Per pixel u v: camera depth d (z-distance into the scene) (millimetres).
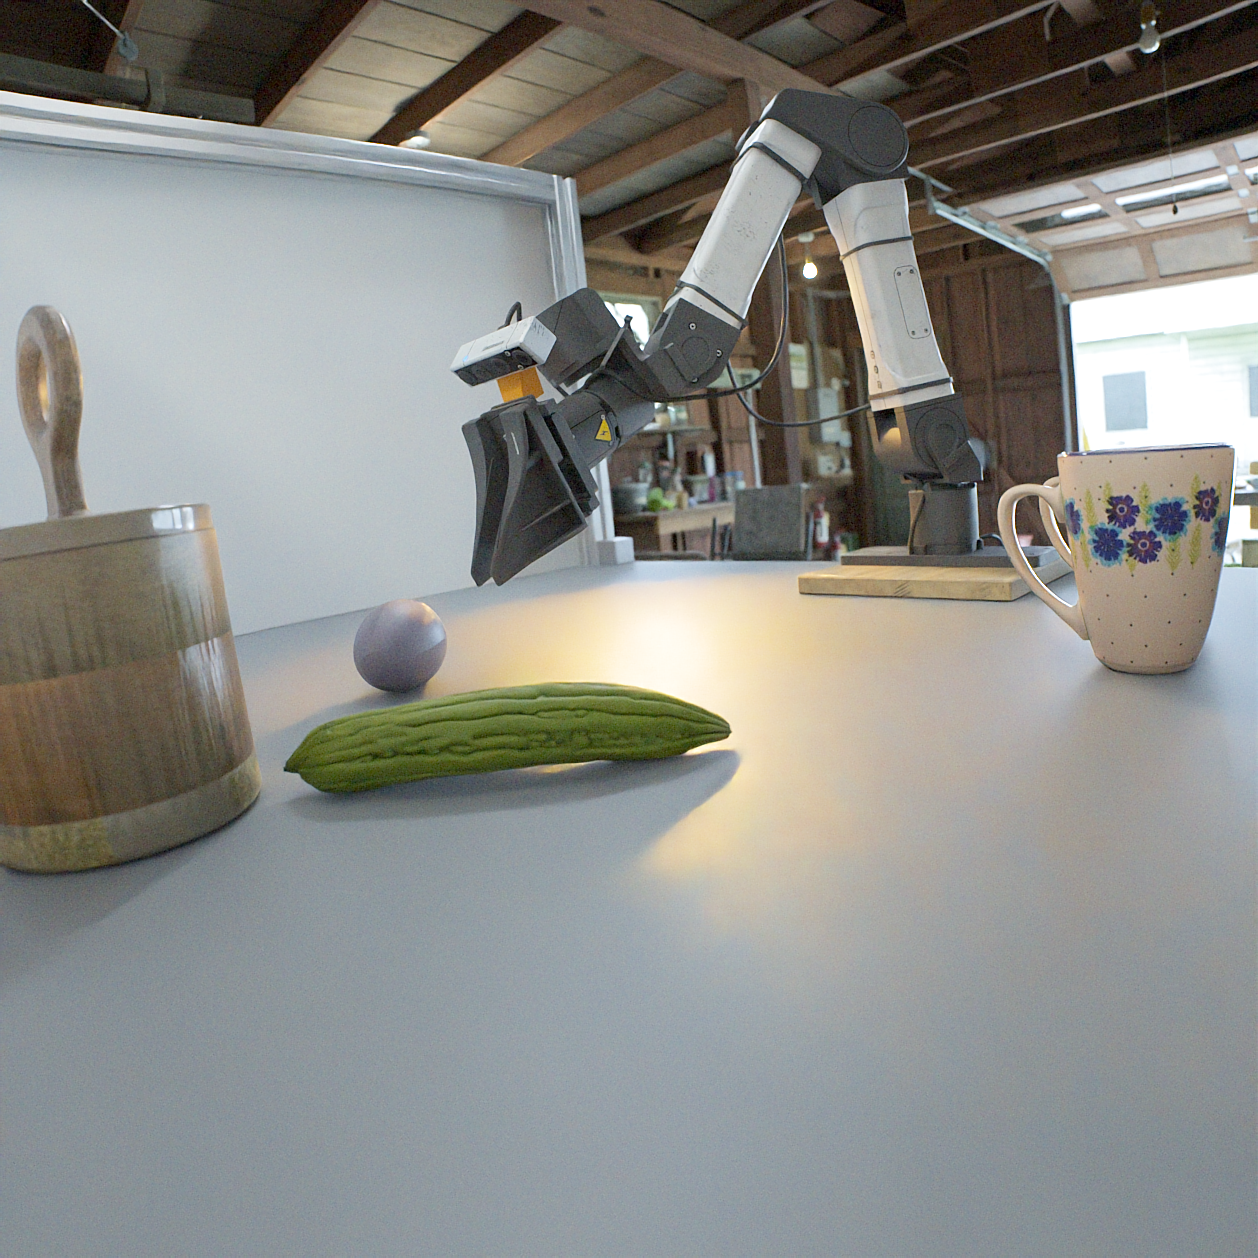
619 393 628
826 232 6313
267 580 920
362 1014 188
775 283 2810
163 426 826
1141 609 366
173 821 295
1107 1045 145
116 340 783
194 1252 119
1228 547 3849
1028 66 2960
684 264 5724
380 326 995
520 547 576
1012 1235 109
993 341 6290
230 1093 160
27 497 737
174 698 296
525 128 3489
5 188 694
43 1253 120
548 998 190
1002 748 314
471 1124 149
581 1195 129
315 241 924
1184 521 345
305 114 3021
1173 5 2563
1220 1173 112
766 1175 129
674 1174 132
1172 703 335
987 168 4262
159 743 290
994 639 494
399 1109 154
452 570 1093
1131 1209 109
